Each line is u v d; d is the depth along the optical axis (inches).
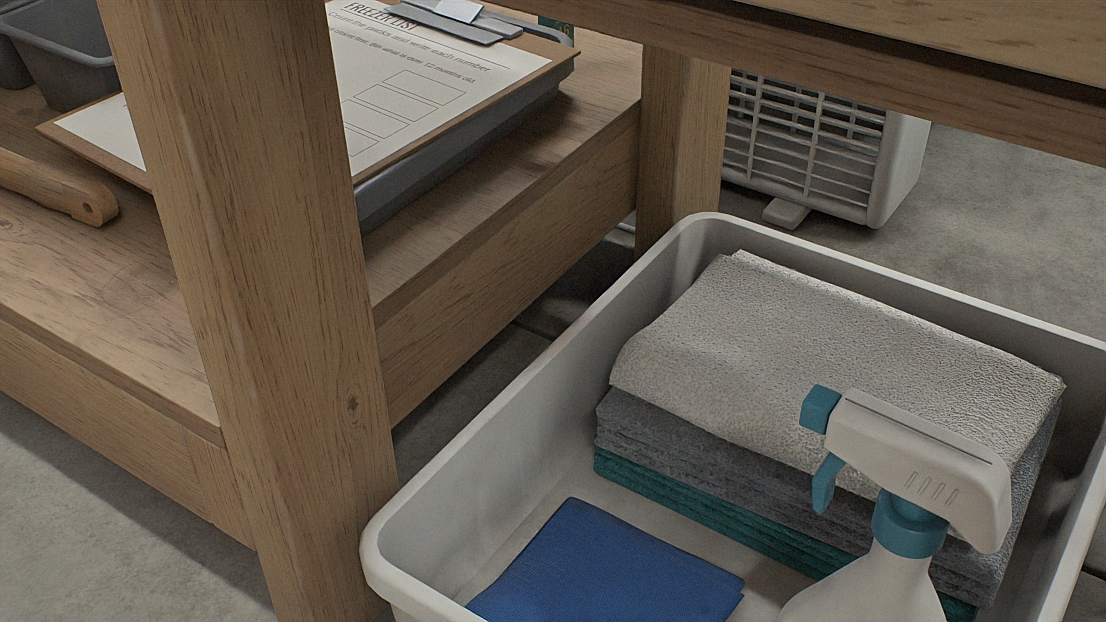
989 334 31.43
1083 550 24.34
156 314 25.78
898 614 20.14
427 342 28.45
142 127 18.05
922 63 10.56
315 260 21.18
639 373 29.47
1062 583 23.61
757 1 10.40
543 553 29.37
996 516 17.87
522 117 32.27
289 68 18.81
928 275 39.48
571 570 28.89
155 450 25.55
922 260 40.21
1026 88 10.11
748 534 29.34
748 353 30.00
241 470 23.28
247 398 21.23
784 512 27.95
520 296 31.85
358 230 21.99
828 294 32.04
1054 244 40.88
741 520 29.27
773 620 27.85
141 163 27.33
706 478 28.82
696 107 34.06
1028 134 10.30
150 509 31.30
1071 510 28.13
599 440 30.36
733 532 29.70
